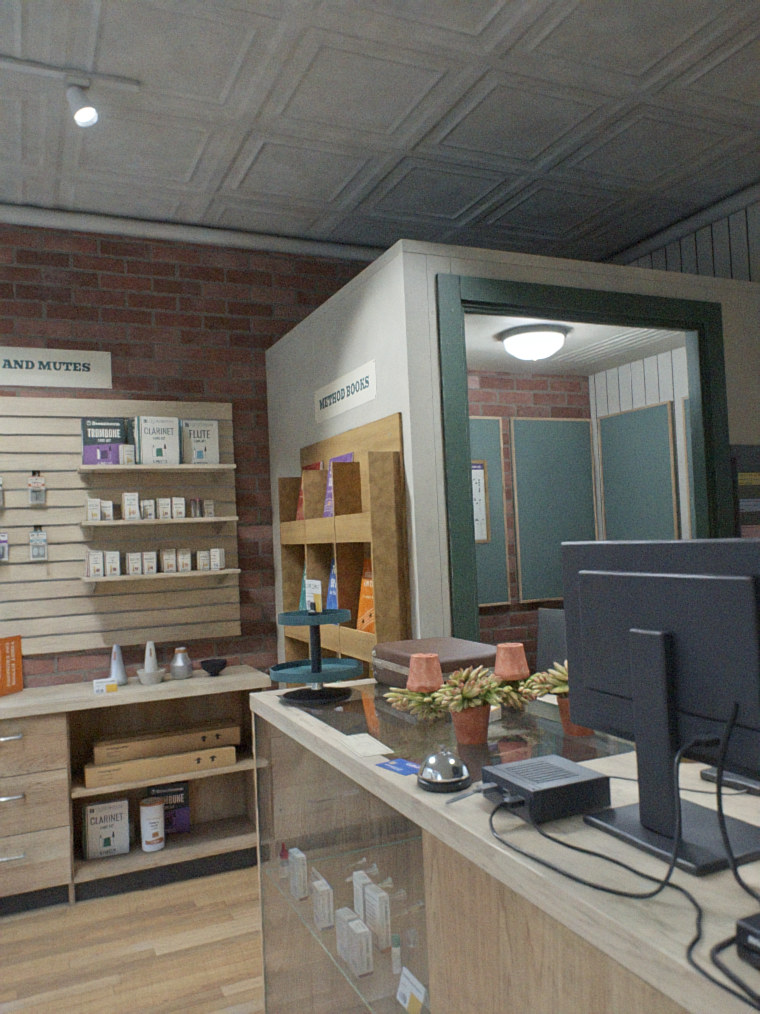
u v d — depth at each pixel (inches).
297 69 97.74
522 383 172.68
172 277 143.10
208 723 136.50
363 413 107.56
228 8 85.96
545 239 158.29
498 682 60.08
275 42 92.01
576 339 144.18
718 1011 26.54
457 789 47.56
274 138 114.24
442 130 114.12
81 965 101.76
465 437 97.05
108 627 135.00
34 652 130.17
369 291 104.59
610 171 129.73
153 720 137.11
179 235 142.12
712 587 35.90
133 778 123.50
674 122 114.53
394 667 79.87
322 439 122.40
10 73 95.91
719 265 145.67
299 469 132.90
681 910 31.79
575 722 46.31
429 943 45.86
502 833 40.72
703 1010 27.14
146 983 96.86
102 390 137.32
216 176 124.73
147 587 137.90
